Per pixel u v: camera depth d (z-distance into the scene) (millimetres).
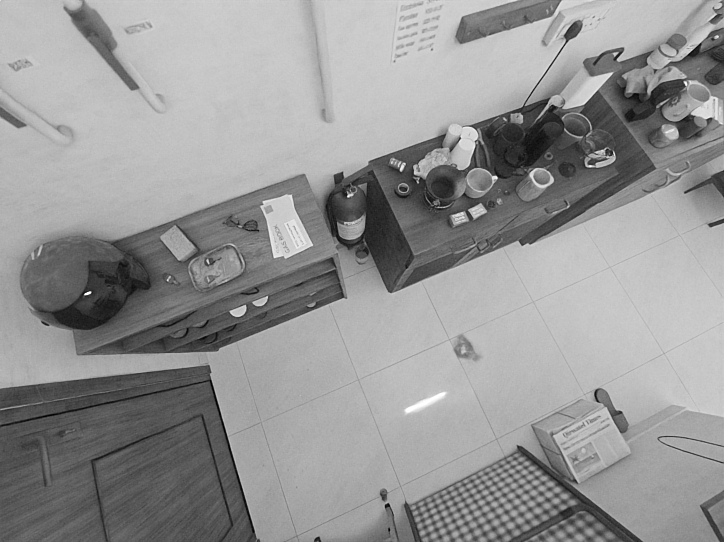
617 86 1126
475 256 1713
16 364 750
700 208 1996
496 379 1700
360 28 636
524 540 1069
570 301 1821
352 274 1850
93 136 619
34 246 836
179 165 784
